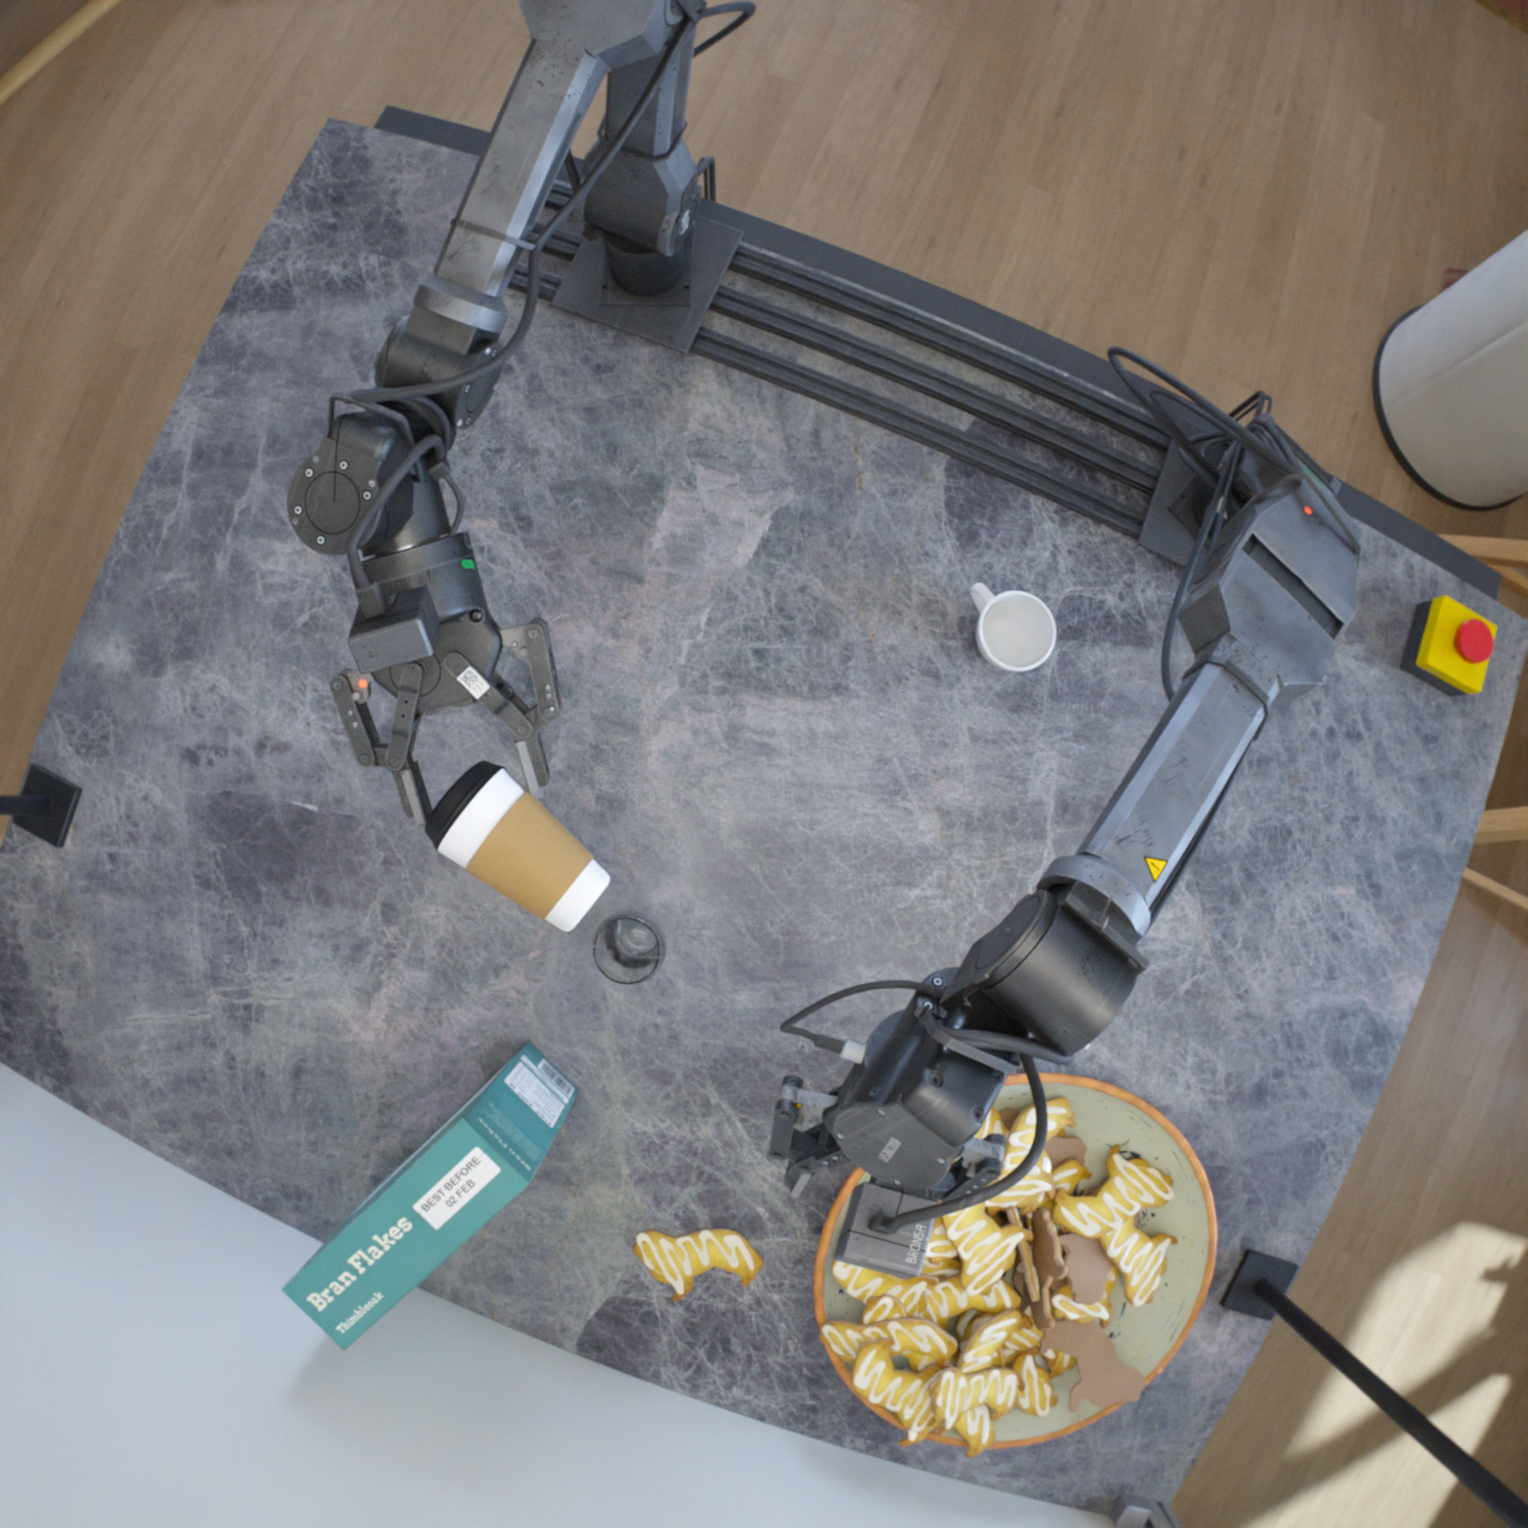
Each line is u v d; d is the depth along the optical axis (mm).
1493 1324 1690
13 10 1786
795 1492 889
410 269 1042
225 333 1041
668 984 1019
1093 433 1034
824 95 1765
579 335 1038
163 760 1027
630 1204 1012
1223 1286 1007
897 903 1021
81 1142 958
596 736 1026
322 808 1025
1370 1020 1015
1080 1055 1015
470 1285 1010
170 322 1757
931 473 1033
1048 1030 530
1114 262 1754
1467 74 1770
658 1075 1016
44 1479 524
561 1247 1011
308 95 1770
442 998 1019
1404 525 1034
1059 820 1022
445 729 1027
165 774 1026
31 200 1768
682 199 850
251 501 1035
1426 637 987
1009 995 530
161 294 1759
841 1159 685
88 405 1753
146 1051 1018
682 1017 1018
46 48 1757
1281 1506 1681
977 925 1020
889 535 1031
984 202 1758
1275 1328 1694
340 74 1771
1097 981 521
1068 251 1755
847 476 1033
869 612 1029
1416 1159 1703
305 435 1036
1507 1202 1698
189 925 1022
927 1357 923
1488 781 1022
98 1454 574
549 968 1020
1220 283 1753
